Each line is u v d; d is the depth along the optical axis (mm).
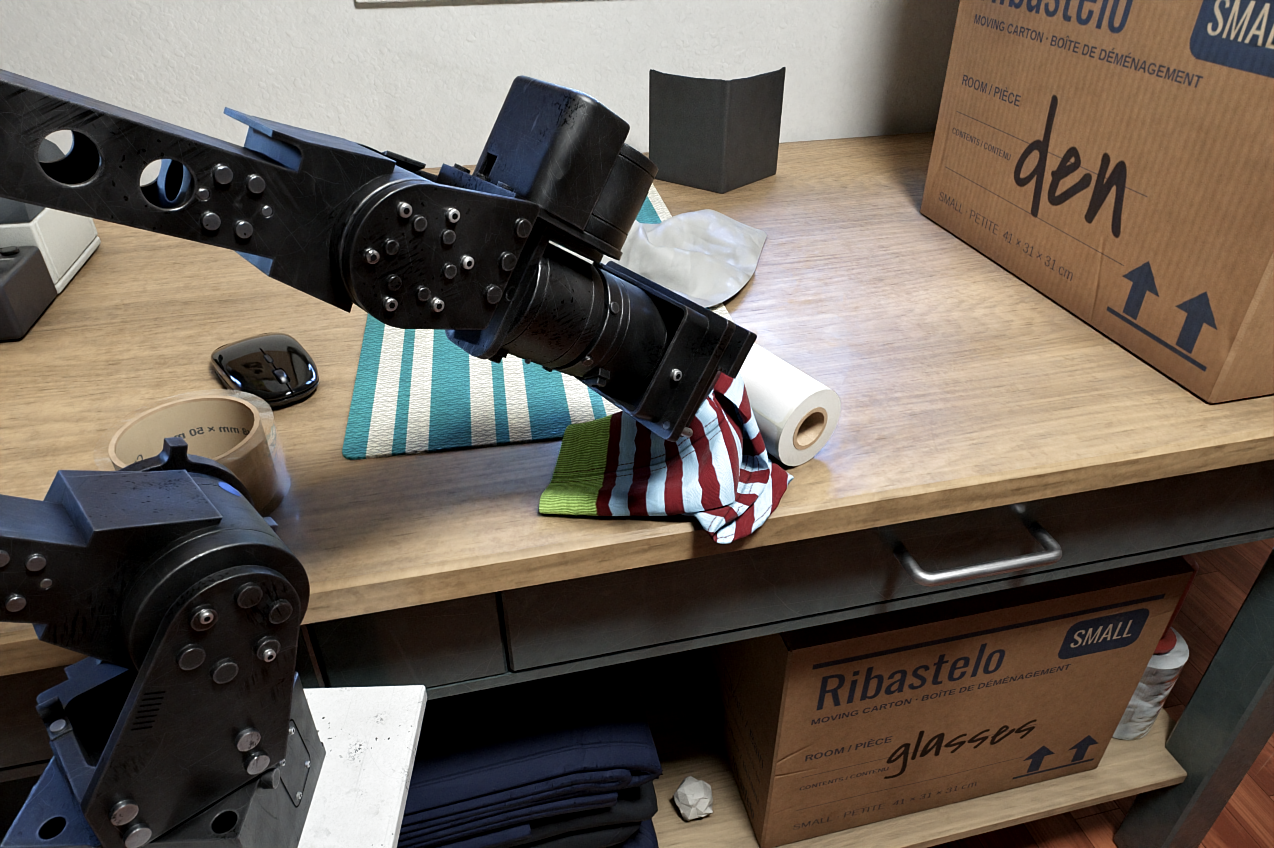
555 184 364
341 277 319
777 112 1016
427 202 321
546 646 587
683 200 985
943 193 900
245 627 334
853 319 737
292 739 411
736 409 536
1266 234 561
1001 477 556
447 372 658
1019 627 791
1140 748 1005
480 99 1071
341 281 321
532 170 366
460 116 1076
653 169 401
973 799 951
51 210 770
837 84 1170
